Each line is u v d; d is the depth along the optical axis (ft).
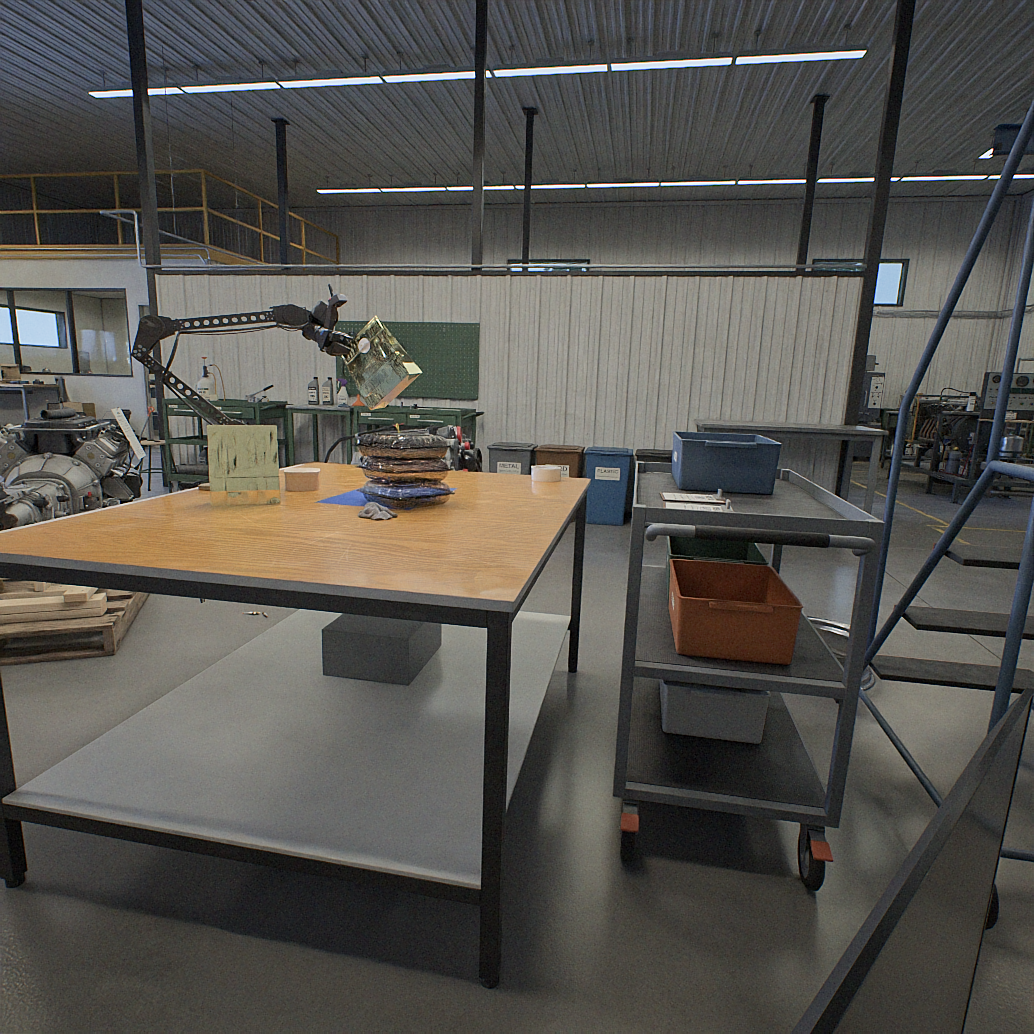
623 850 5.200
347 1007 4.050
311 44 22.269
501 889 4.103
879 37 20.822
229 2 20.021
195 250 31.091
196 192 41.118
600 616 11.042
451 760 5.378
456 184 35.638
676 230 39.977
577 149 31.597
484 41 17.617
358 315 19.751
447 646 7.680
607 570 13.802
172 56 23.574
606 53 22.344
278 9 20.201
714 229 39.564
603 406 18.905
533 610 11.229
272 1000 4.079
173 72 24.782
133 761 5.224
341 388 19.498
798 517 4.608
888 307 38.649
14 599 8.957
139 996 4.078
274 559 4.290
